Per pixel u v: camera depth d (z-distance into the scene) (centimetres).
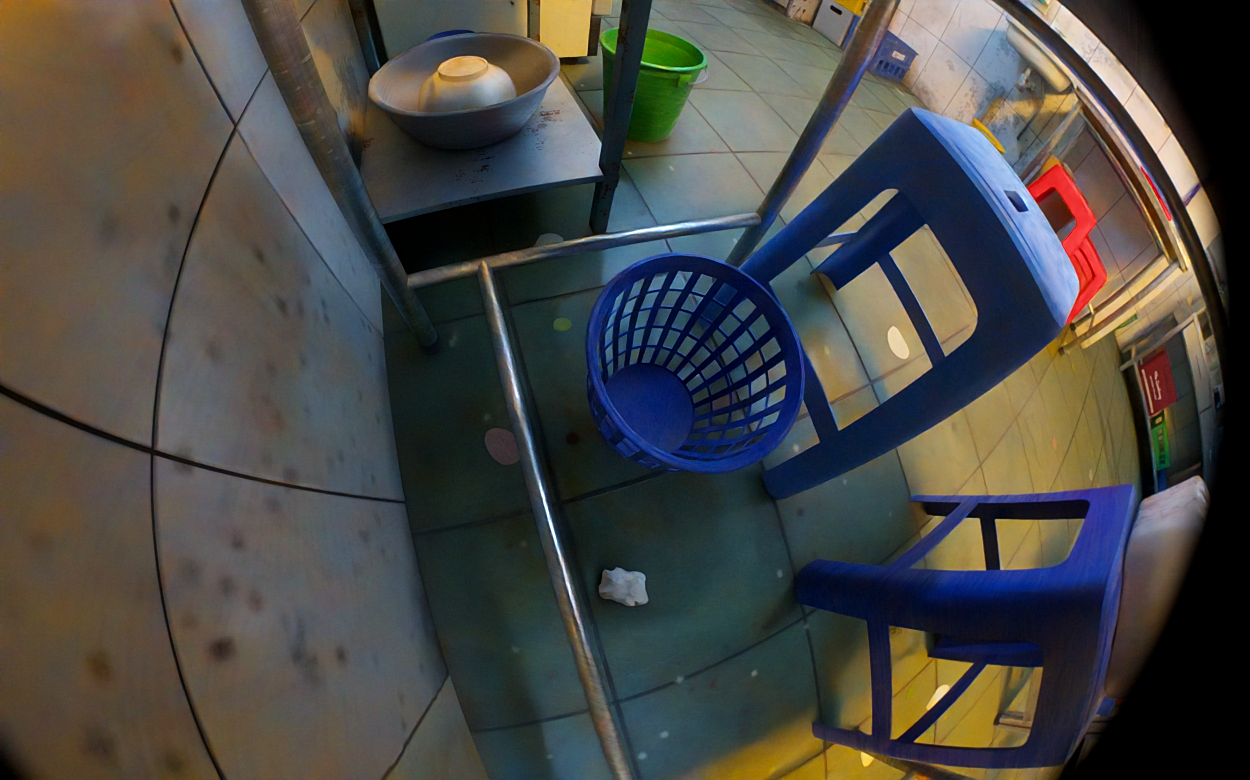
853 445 33.5
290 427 25.5
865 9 19.1
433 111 52.9
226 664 10.3
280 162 29.9
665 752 31.7
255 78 24.1
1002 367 16.7
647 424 52.8
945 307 63.1
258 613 14.5
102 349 9.6
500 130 52.7
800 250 37.5
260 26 13.8
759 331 59.4
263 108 26.2
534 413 53.9
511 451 51.0
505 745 33.0
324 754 12.0
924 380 24.5
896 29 114.5
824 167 80.6
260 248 25.6
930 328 41.7
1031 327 13.5
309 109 20.1
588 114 83.7
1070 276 13.4
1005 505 26.0
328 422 32.4
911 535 43.0
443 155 56.4
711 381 49.6
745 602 41.6
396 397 54.2
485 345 57.9
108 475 8.6
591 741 33.3
